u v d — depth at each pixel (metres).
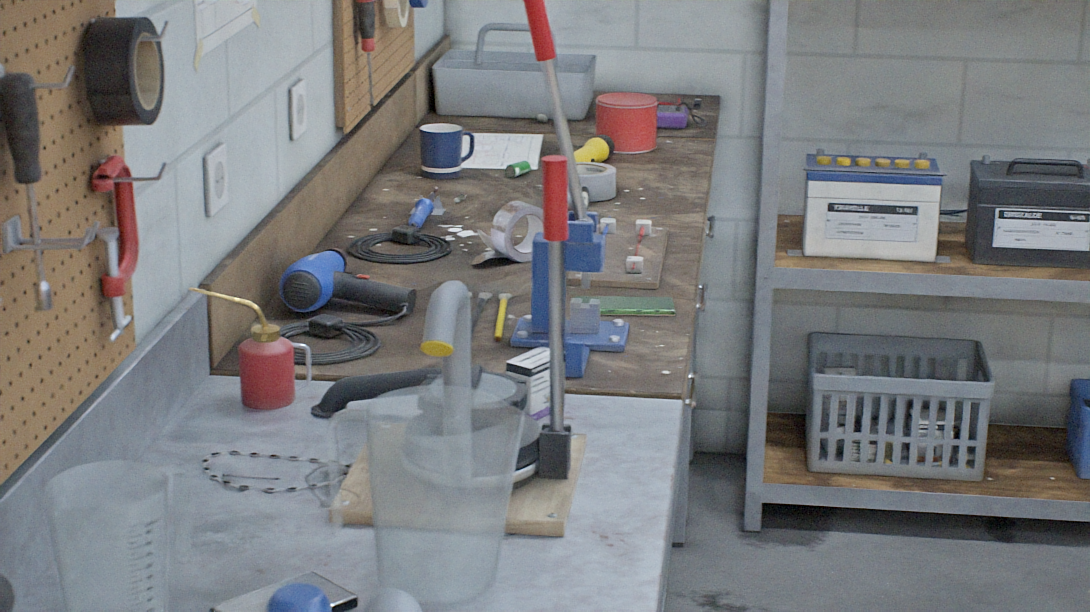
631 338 2.647
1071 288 3.901
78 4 1.925
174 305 2.371
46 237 1.867
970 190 4.099
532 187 3.461
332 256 2.834
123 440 2.144
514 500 2.062
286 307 2.760
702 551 4.057
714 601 3.832
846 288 3.955
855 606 3.820
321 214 3.090
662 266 2.988
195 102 2.420
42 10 1.829
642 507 2.092
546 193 2.021
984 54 4.215
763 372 4.032
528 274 2.936
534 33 2.504
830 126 4.305
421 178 3.514
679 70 4.304
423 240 3.078
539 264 2.593
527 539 2.008
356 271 2.938
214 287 2.483
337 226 3.187
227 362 2.529
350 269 2.948
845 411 4.313
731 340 4.491
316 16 3.066
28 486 1.862
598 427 2.321
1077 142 4.253
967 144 4.282
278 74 2.837
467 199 3.371
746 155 4.348
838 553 4.057
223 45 2.536
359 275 2.751
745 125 4.326
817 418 4.136
